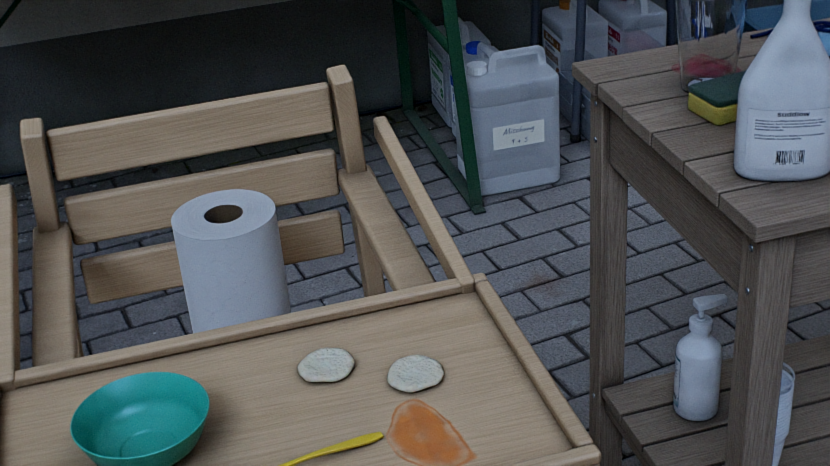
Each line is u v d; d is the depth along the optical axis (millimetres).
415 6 2997
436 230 1193
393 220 1295
